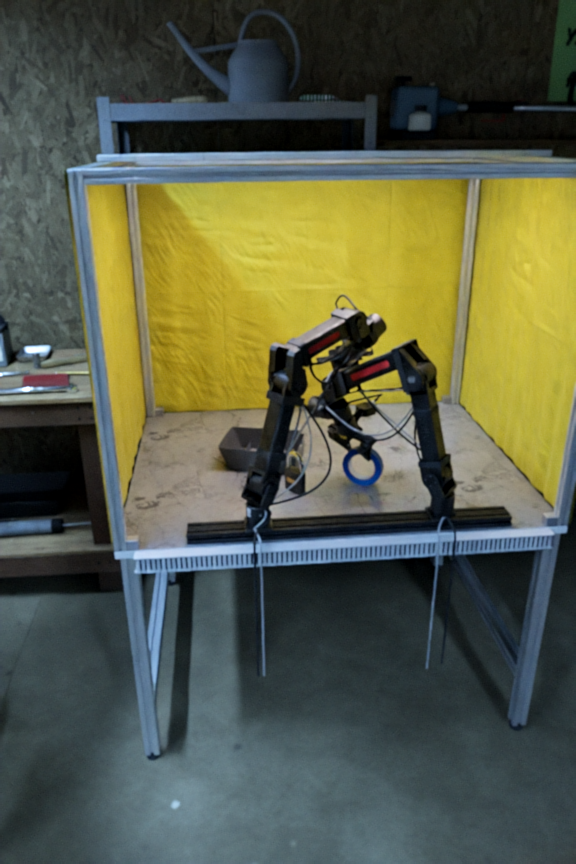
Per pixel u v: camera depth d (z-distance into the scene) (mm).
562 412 1798
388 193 2307
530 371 1984
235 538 1731
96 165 1518
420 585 2770
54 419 2413
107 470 1612
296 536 1743
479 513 1794
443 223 2364
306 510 1878
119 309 2002
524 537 1759
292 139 2703
